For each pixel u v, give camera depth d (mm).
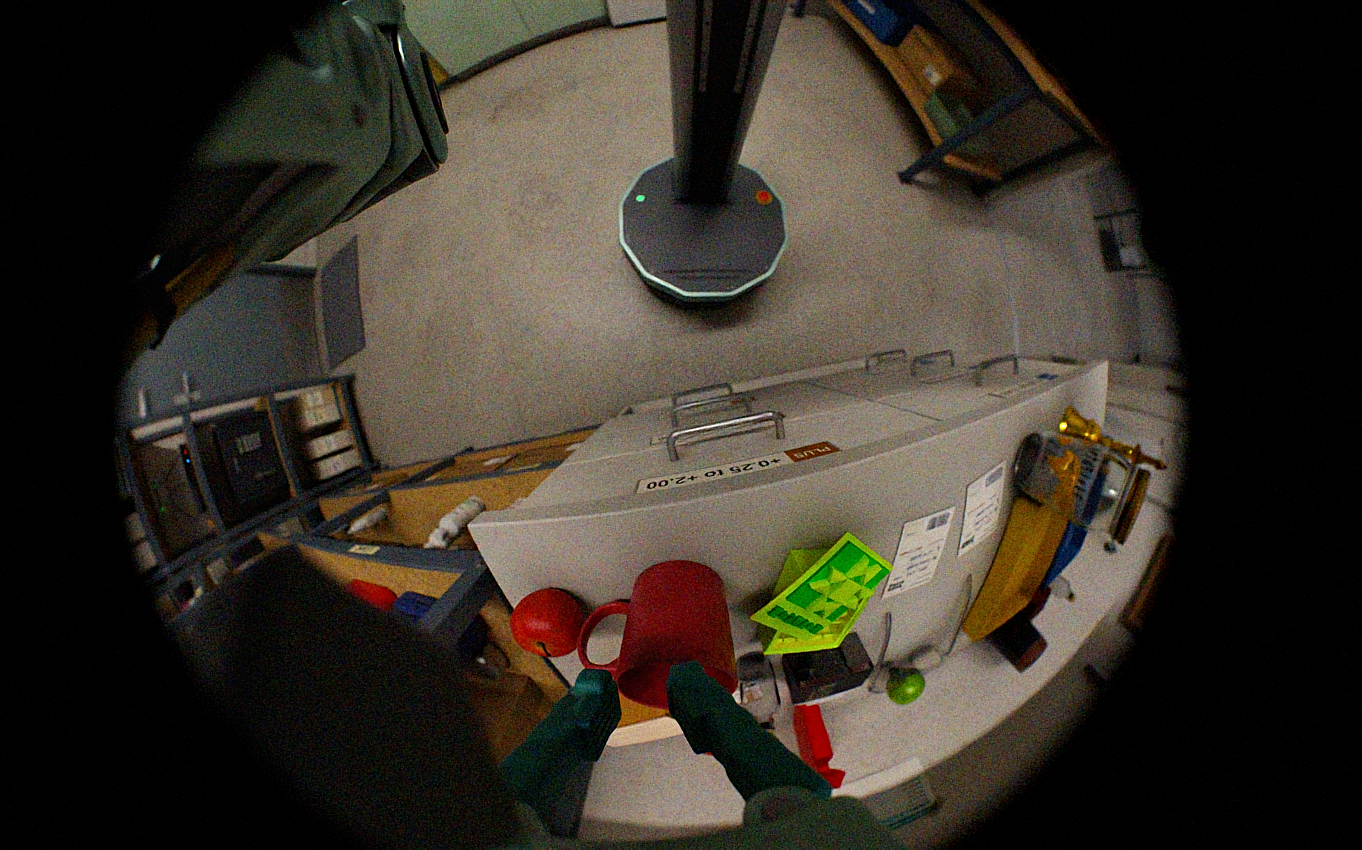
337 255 1082
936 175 745
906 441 195
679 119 387
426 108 60
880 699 261
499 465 935
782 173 879
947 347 950
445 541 600
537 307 1088
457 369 1176
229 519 459
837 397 437
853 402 387
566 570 238
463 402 1207
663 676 175
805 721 209
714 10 132
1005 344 884
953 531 199
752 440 346
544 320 1098
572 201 980
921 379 397
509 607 294
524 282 1069
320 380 1005
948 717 155
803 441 300
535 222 1009
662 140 888
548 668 316
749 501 208
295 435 983
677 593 185
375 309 1148
